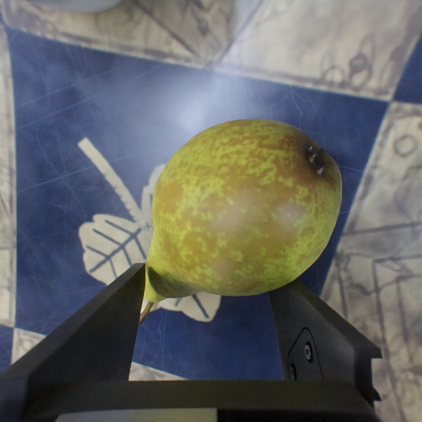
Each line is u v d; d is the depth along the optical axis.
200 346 0.155
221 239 0.073
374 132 0.114
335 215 0.080
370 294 0.131
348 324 0.062
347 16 0.106
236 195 0.071
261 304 0.142
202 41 0.116
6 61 0.133
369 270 0.128
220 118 0.123
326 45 0.109
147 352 0.163
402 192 0.117
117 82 0.127
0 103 0.139
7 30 0.130
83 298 0.161
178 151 0.091
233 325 0.148
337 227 0.126
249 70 0.116
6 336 0.178
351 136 0.115
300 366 0.082
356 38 0.107
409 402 0.141
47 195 0.148
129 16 0.119
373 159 0.116
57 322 0.169
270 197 0.070
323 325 0.066
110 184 0.140
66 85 0.131
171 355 0.160
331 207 0.077
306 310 0.077
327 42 0.109
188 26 0.116
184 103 0.124
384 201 0.119
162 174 0.091
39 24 0.126
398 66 0.107
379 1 0.104
